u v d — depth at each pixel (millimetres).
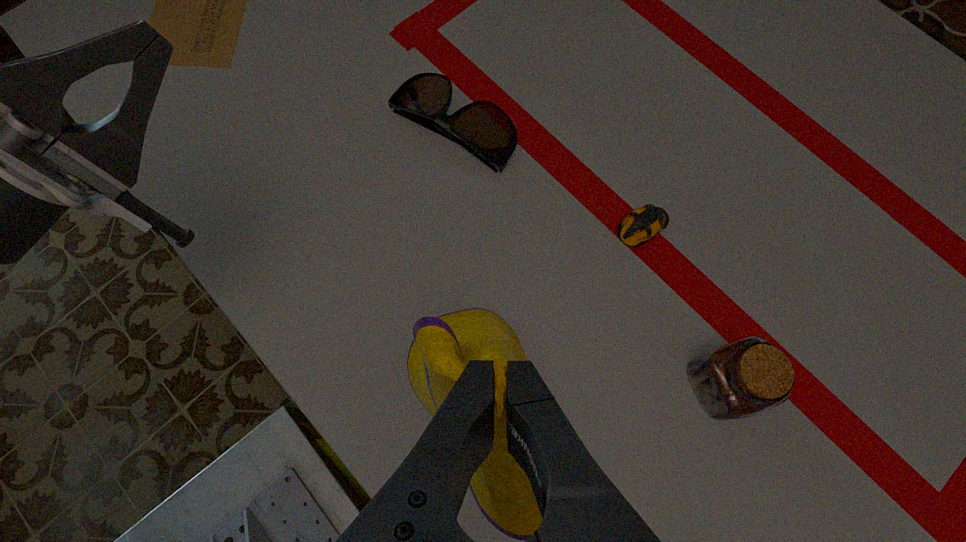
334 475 769
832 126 597
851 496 471
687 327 520
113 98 602
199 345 1298
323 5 648
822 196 568
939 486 474
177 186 566
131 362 1283
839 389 502
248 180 569
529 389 183
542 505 167
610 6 650
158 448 1219
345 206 560
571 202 563
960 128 598
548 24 641
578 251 545
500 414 189
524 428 174
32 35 631
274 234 549
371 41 630
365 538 138
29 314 1319
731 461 480
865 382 504
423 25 638
